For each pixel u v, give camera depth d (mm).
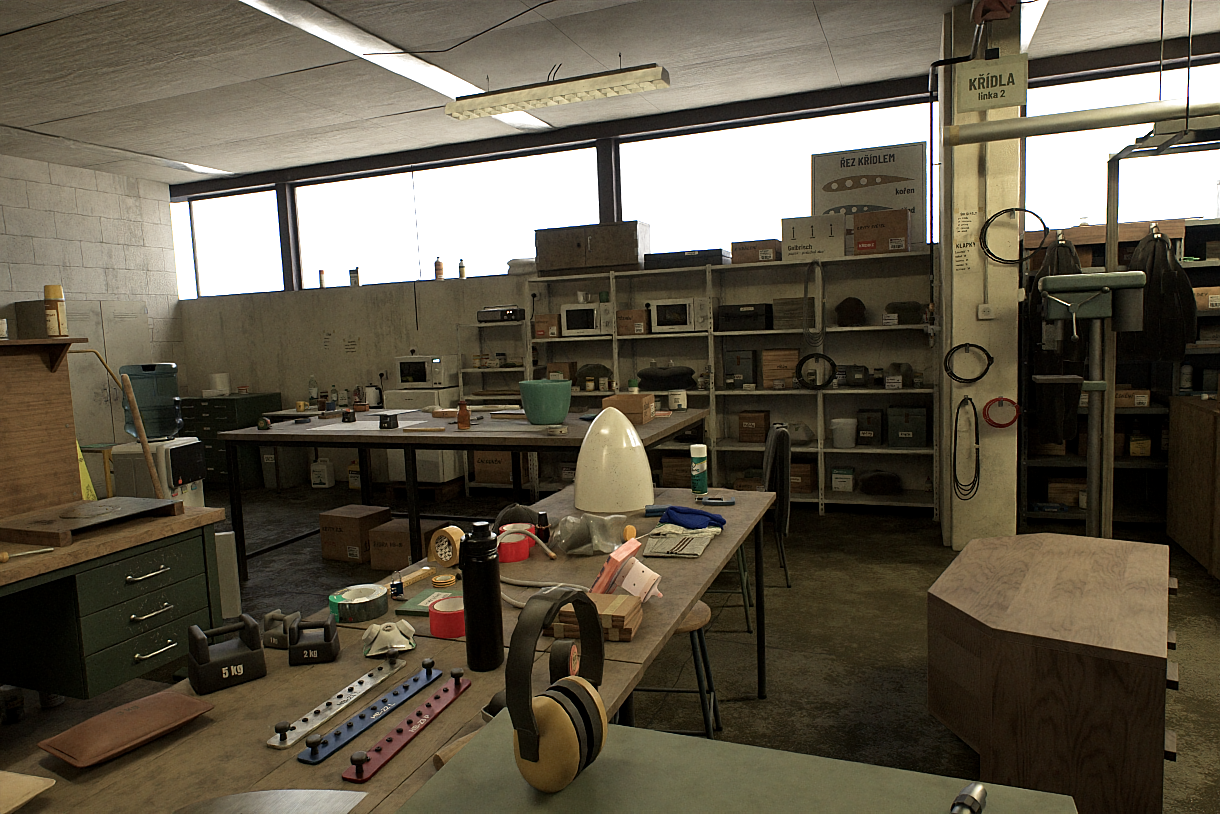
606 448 2805
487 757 846
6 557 2238
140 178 8189
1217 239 5157
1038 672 2266
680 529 2424
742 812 733
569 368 6728
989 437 4673
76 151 6964
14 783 1128
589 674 846
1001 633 2313
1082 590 2601
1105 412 4354
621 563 1811
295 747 1273
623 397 4573
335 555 5198
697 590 1940
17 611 2499
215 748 1281
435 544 2238
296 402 7388
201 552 2799
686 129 6592
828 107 6091
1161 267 4748
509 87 5657
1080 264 4924
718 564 2140
